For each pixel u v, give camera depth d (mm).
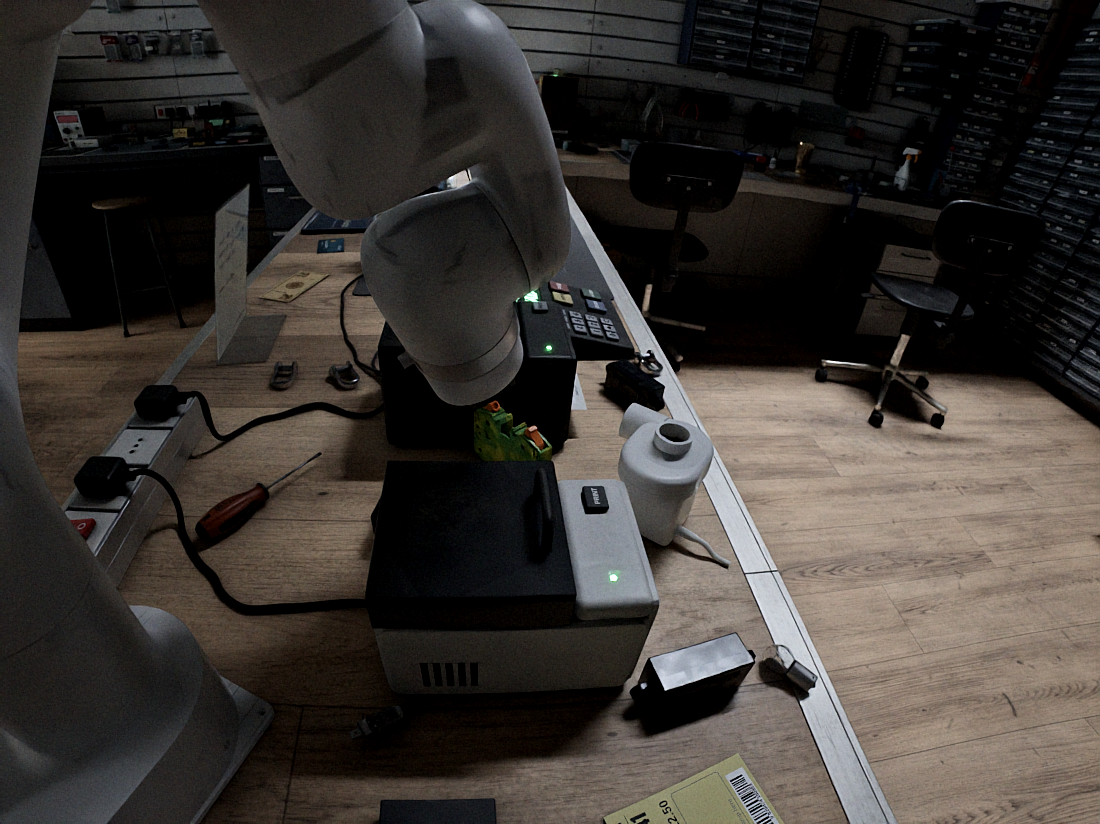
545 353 541
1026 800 969
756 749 340
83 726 220
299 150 212
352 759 319
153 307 2618
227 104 2321
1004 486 1880
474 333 319
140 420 513
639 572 335
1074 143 2343
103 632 222
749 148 2694
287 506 499
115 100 2224
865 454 1998
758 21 2195
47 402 1883
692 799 310
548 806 306
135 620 258
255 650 375
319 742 325
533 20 2266
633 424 508
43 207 2031
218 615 394
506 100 229
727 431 2060
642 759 335
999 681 1202
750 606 444
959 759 1042
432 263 274
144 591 401
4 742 232
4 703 192
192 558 436
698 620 431
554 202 281
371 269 283
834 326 2650
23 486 178
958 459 2010
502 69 222
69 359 2155
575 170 2057
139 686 246
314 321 809
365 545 471
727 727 354
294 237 1129
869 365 2333
